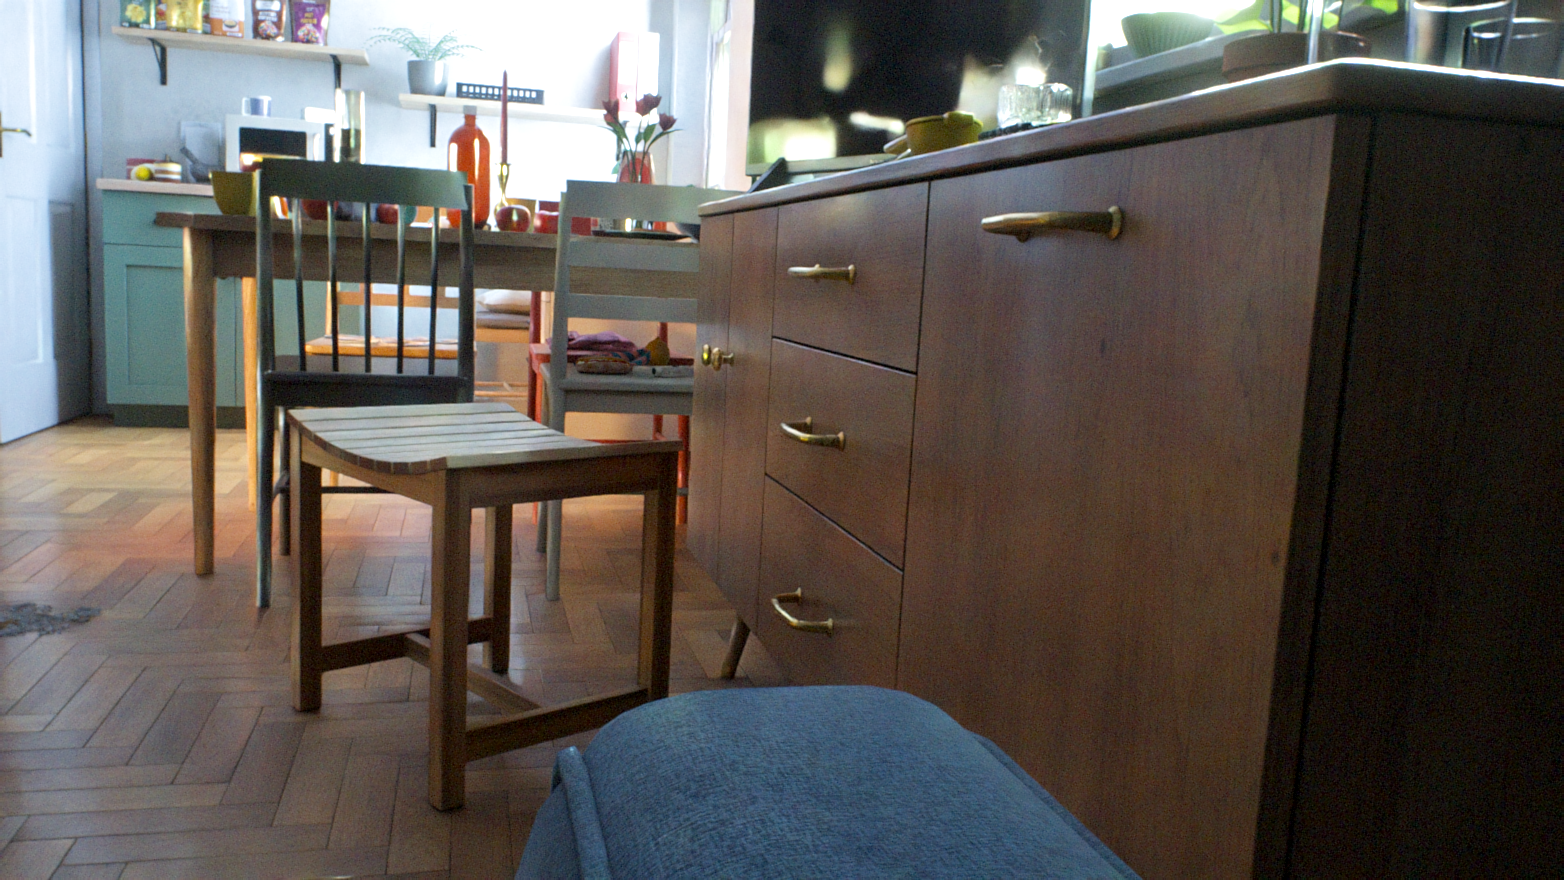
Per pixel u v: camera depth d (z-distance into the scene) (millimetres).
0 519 2991
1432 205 583
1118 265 752
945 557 1013
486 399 5238
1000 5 1575
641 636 1757
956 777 226
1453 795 639
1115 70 1581
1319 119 577
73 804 1509
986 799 218
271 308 2335
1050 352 838
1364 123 570
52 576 2514
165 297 4503
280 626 2263
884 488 1162
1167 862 690
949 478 1008
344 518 3207
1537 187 596
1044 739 837
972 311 968
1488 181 589
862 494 1225
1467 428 607
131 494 3369
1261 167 619
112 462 3834
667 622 1753
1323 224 574
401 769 1663
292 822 1492
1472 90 570
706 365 1891
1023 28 1544
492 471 1525
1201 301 667
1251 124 640
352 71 4931
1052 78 1509
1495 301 600
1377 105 562
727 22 4794
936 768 230
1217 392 652
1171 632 690
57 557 2666
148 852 1400
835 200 1332
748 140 2052
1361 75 555
